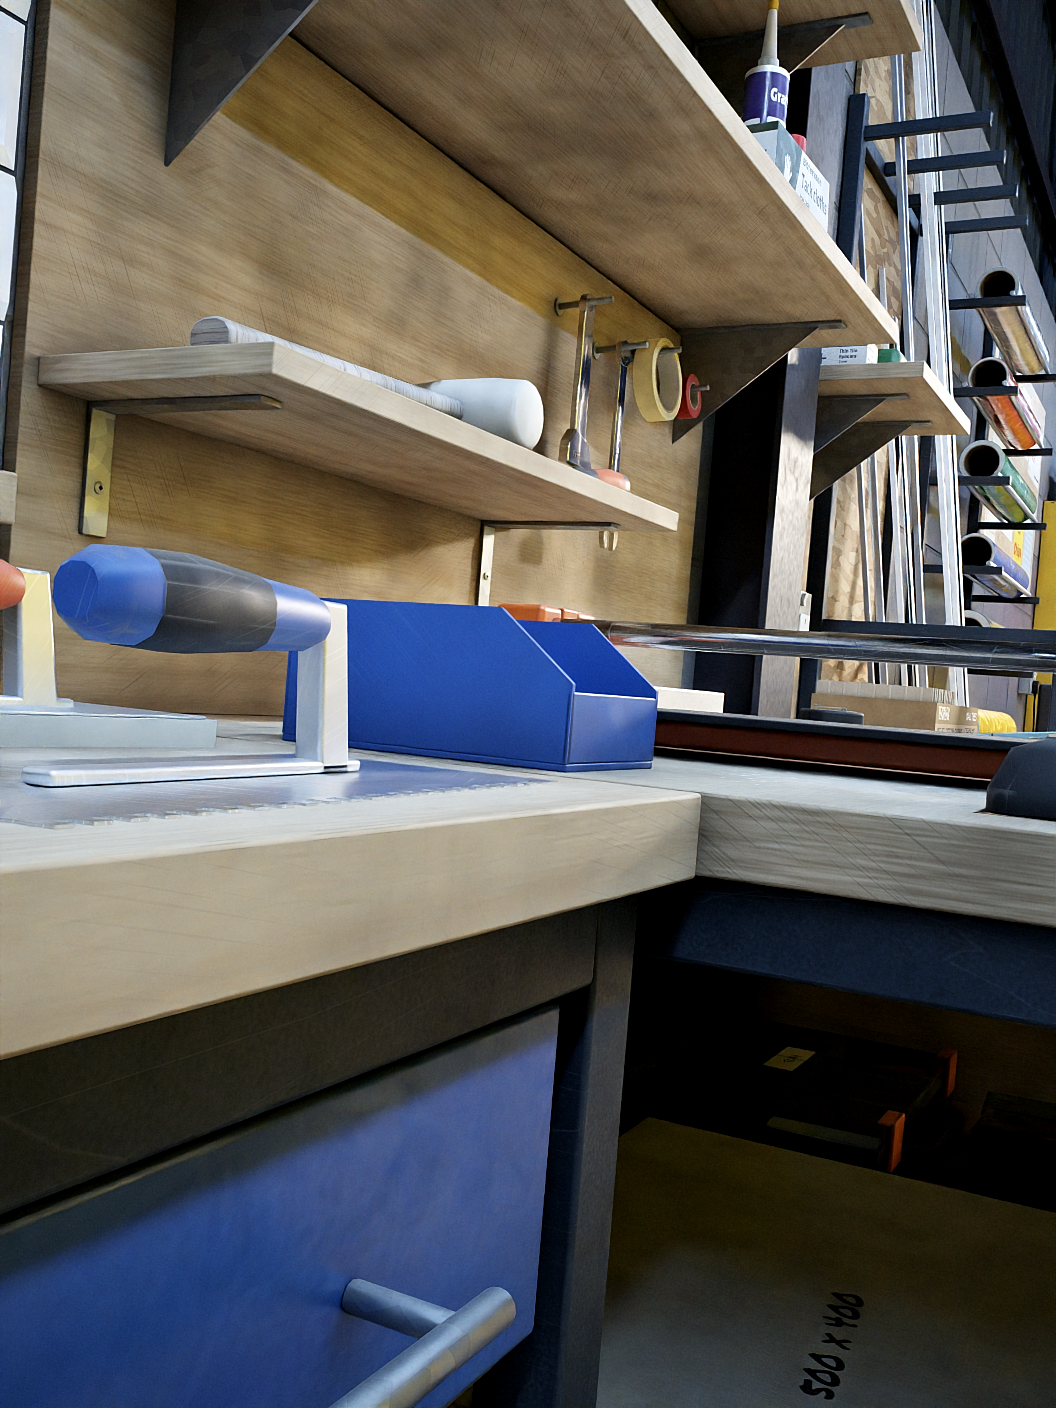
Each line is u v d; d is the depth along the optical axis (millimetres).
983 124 2159
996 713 3322
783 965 546
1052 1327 816
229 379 713
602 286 1433
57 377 765
